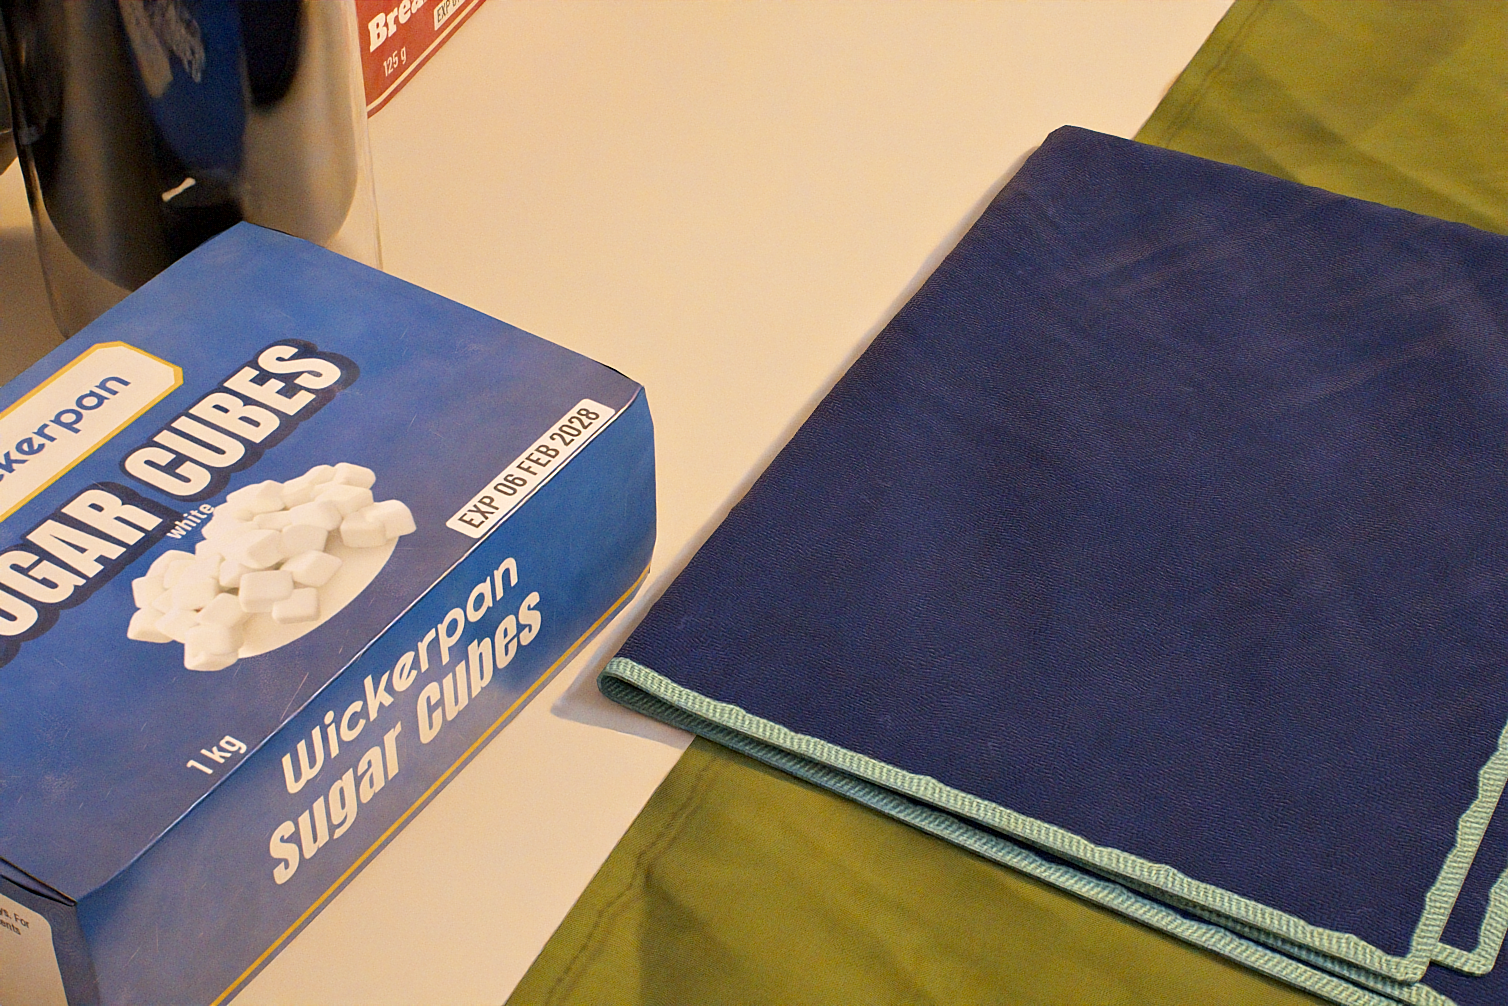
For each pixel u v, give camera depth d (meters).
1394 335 0.639
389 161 0.704
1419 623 0.565
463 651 0.520
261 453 0.532
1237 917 0.507
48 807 0.461
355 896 0.516
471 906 0.515
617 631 0.571
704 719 0.545
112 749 0.471
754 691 0.550
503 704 0.544
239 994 0.499
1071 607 0.569
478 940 0.508
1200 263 0.661
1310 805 0.527
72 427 0.538
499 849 0.525
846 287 0.663
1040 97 0.727
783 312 0.655
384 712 0.503
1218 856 0.517
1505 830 0.524
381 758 0.508
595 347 0.645
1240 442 0.609
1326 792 0.530
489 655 0.530
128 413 0.541
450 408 0.542
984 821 0.524
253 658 0.489
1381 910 0.508
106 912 0.452
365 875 0.520
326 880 0.509
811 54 0.743
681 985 0.499
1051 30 0.753
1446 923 0.507
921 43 0.748
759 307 0.657
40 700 0.480
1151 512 0.591
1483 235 0.665
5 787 0.465
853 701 0.548
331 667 0.487
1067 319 0.644
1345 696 0.549
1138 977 0.501
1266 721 0.544
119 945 0.458
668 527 0.596
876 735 0.541
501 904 0.515
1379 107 0.721
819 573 0.577
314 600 0.500
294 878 0.498
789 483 0.596
